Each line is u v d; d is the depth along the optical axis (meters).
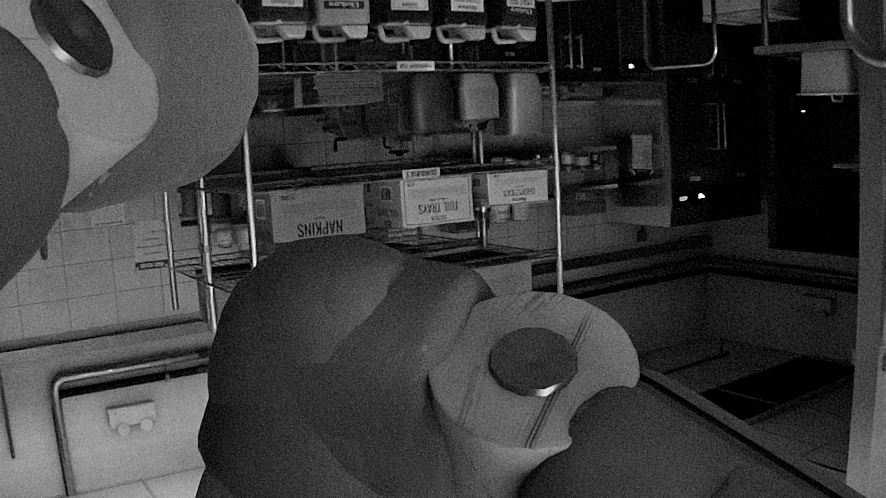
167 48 0.057
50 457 4.892
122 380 5.066
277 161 5.522
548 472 0.058
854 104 8.562
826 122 8.906
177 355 5.232
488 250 3.330
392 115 3.091
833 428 5.349
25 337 4.758
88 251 4.925
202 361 5.388
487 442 0.059
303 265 0.070
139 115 0.052
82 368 4.965
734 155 6.876
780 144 8.446
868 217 3.610
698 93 6.565
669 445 0.056
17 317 4.722
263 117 5.428
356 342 0.066
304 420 0.067
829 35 8.228
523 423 0.060
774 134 7.255
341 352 0.066
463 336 0.067
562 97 6.667
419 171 2.742
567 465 0.058
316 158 5.686
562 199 6.695
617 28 6.119
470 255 3.243
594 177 6.858
